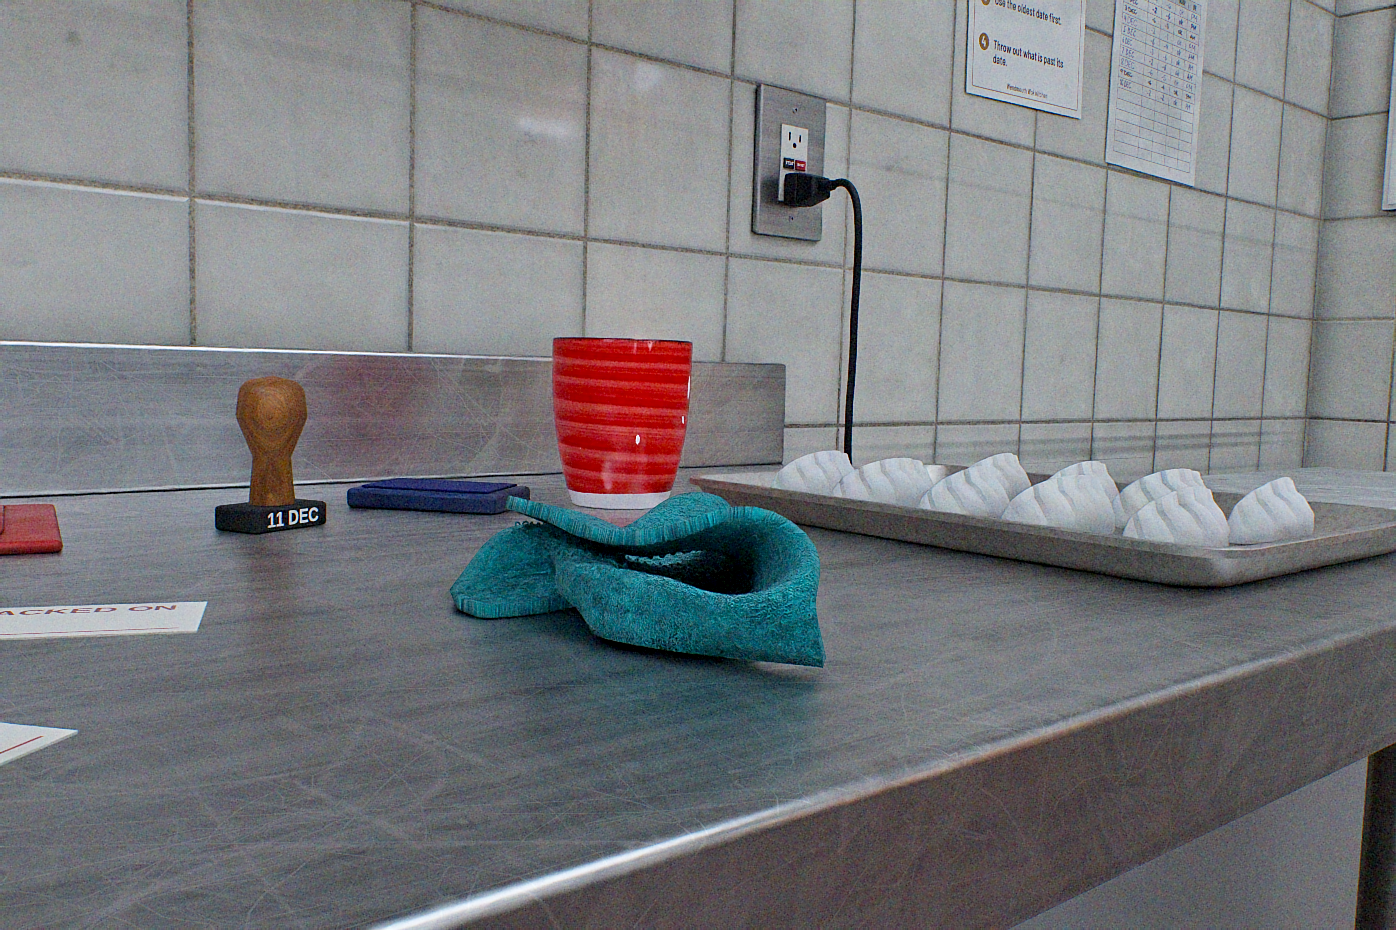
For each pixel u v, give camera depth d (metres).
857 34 1.128
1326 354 1.830
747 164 1.052
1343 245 1.806
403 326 0.852
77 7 0.701
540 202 0.918
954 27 1.220
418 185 0.851
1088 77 1.383
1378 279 1.771
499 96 0.887
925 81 1.198
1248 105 1.639
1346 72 1.795
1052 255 1.367
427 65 0.847
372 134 0.825
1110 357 1.465
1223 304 1.641
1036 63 1.312
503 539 0.417
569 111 0.928
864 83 1.140
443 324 0.873
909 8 1.173
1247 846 0.873
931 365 1.242
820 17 1.095
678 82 0.995
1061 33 1.337
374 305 0.837
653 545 0.365
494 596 0.404
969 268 1.269
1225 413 1.672
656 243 0.994
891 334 1.196
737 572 0.428
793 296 1.103
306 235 0.801
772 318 1.088
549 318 0.932
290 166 0.790
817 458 0.711
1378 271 1.771
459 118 0.867
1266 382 1.746
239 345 0.778
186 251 0.752
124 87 0.721
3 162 0.683
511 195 0.901
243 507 0.569
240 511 0.566
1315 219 1.806
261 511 0.565
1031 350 1.355
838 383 1.152
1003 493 0.630
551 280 0.930
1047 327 1.372
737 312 1.059
